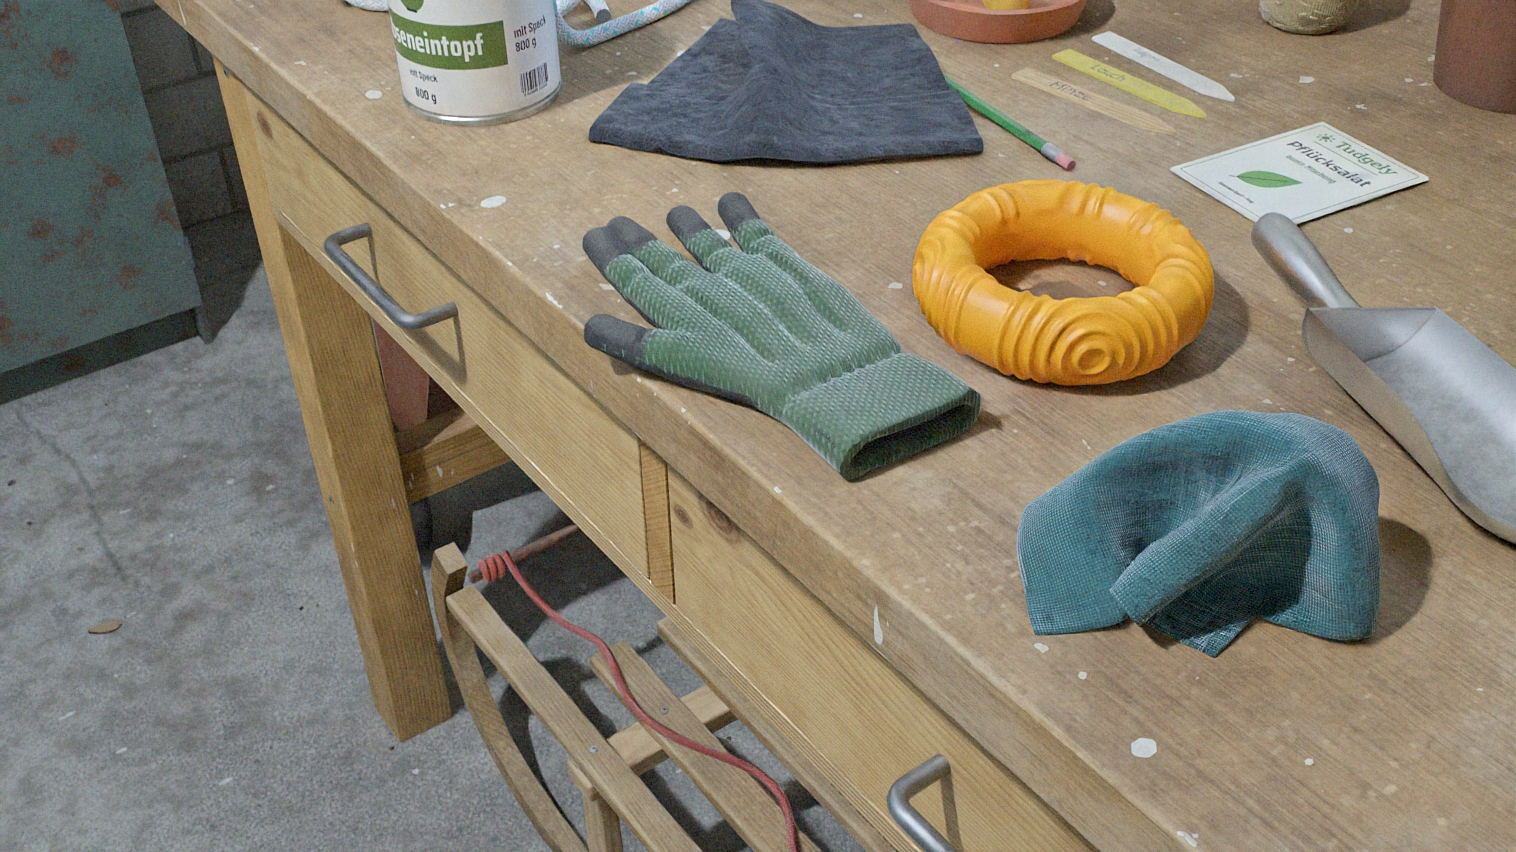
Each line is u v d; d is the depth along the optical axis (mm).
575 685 1705
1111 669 546
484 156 871
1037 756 539
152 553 1892
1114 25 1006
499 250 787
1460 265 761
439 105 896
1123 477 574
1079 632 561
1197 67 951
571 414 862
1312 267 700
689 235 772
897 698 672
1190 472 571
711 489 677
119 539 1914
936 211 812
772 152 844
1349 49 969
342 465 1403
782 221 806
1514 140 867
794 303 701
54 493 1989
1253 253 773
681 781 1594
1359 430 655
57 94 1937
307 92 944
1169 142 871
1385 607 569
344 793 1589
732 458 649
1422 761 511
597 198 829
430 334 1016
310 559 1879
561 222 809
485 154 873
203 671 1731
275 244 1263
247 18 1038
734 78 939
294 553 1888
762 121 854
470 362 971
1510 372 645
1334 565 544
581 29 1014
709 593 798
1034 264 768
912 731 672
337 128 916
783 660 755
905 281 757
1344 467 543
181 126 2444
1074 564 569
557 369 854
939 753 660
